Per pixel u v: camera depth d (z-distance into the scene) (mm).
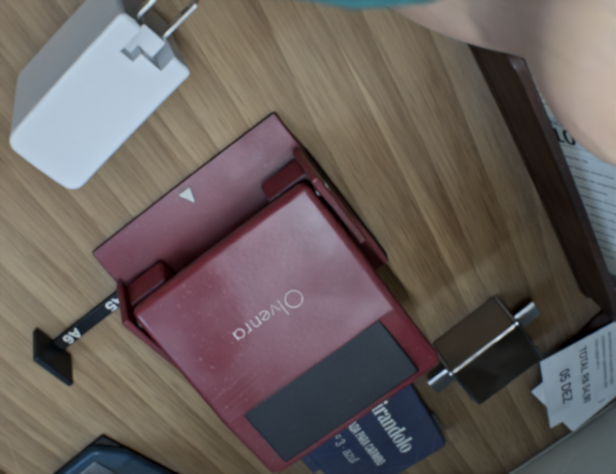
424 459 522
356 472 478
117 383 400
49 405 394
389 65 347
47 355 355
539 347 494
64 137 252
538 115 326
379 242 402
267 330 328
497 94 363
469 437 525
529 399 523
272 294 325
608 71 68
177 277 324
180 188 345
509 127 381
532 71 80
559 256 452
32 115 244
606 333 484
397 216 397
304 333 329
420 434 476
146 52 255
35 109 243
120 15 236
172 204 346
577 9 68
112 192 339
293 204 318
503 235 428
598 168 357
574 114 74
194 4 261
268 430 337
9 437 398
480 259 432
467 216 412
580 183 380
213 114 334
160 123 328
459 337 447
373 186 382
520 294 459
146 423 422
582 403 520
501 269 442
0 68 292
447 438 517
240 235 320
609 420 552
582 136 77
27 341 368
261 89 334
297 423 337
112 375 396
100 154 259
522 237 433
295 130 351
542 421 544
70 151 255
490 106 377
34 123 245
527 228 431
